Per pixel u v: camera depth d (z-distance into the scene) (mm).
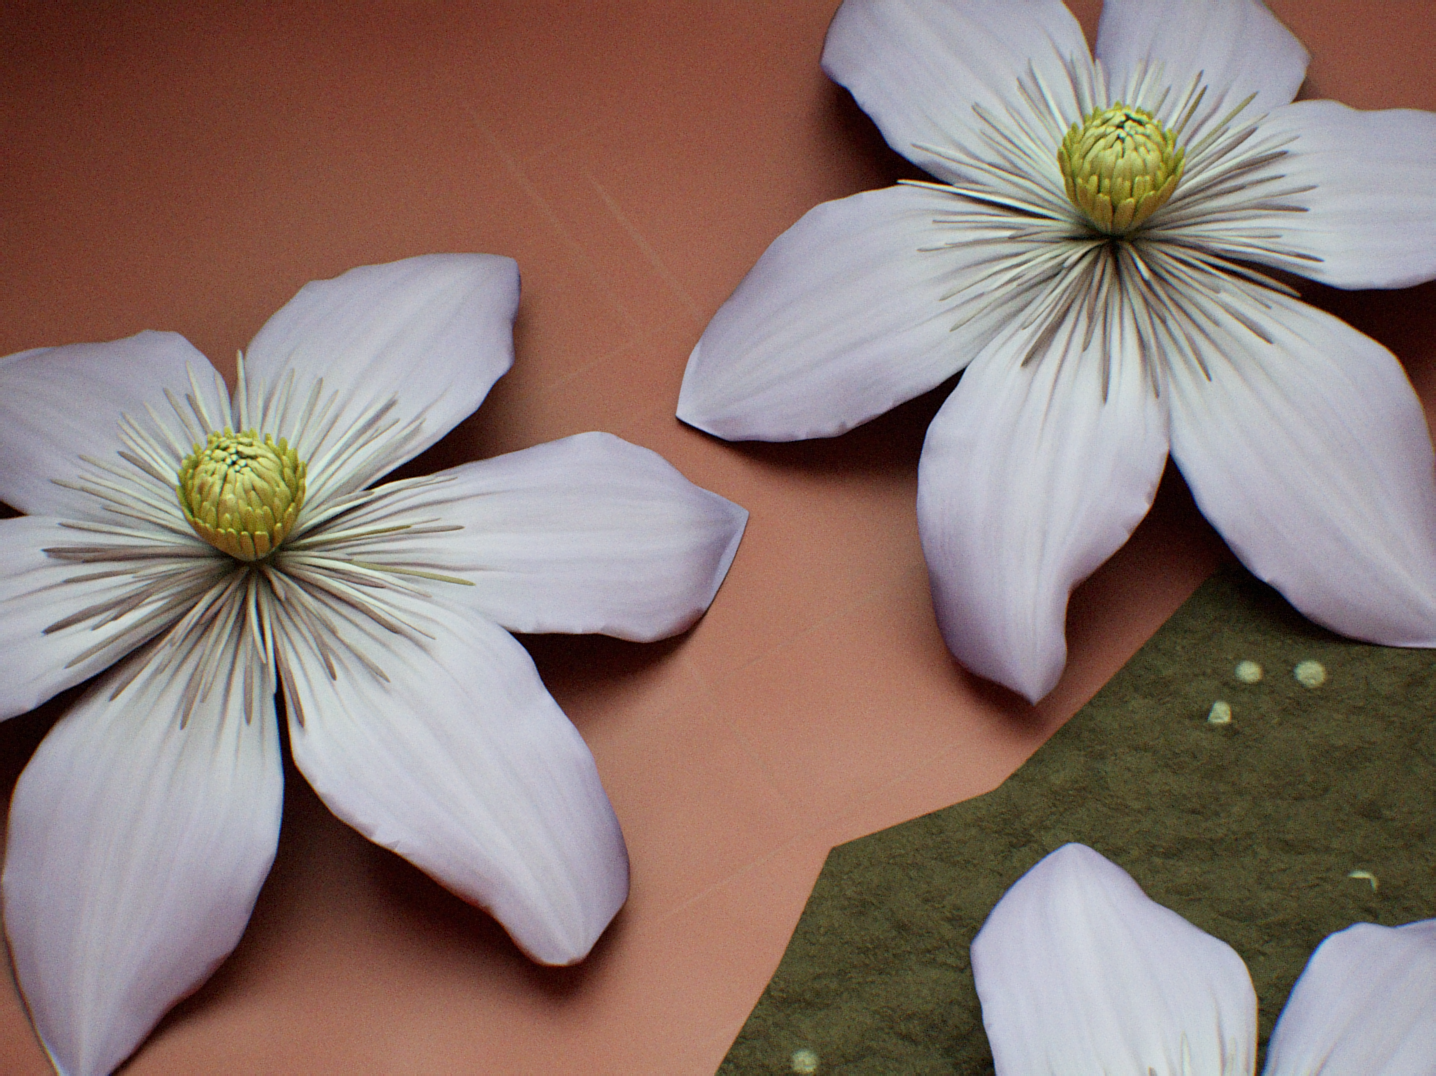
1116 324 397
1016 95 411
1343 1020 364
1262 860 384
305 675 379
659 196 425
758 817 389
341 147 429
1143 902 372
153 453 387
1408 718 392
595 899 377
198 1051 378
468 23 437
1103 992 363
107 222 425
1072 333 396
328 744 375
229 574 383
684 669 397
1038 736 393
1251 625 398
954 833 387
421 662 380
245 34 437
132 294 420
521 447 410
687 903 385
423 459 410
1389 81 431
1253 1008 360
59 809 378
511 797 376
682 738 393
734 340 411
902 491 407
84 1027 376
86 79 434
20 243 423
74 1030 376
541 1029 378
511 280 412
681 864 387
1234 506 393
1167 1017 360
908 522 405
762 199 425
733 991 380
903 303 403
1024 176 397
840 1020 377
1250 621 398
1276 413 396
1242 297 400
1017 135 406
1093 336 396
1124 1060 358
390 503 390
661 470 403
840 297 406
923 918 382
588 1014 379
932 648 398
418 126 430
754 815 389
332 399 390
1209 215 404
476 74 434
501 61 434
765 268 412
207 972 377
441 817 374
